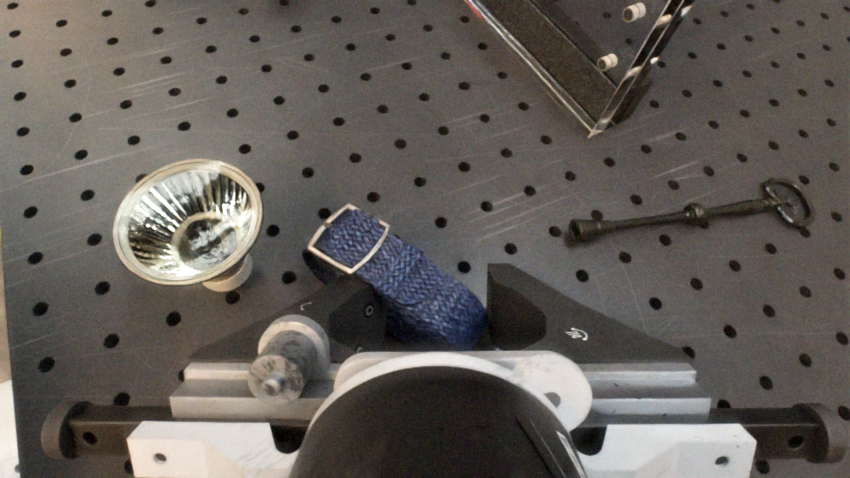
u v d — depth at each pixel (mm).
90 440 110
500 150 254
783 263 236
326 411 86
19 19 272
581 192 246
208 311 204
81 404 113
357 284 170
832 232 247
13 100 245
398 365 87
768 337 218
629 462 93
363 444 68
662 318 218
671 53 300
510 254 238
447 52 285
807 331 220
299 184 235
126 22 277
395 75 273
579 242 224
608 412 106
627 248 233
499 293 171
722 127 275
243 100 257
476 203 238
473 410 73
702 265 232
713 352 212
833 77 303
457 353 97
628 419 106
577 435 105
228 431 103
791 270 235
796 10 332
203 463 102
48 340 193
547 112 269
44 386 185
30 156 231
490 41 292
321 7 294
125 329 197
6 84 250
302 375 101
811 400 206
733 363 211
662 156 261
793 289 230
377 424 72
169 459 102
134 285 206
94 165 232
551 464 68
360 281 173
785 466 192
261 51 274
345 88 266
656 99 280
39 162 230
